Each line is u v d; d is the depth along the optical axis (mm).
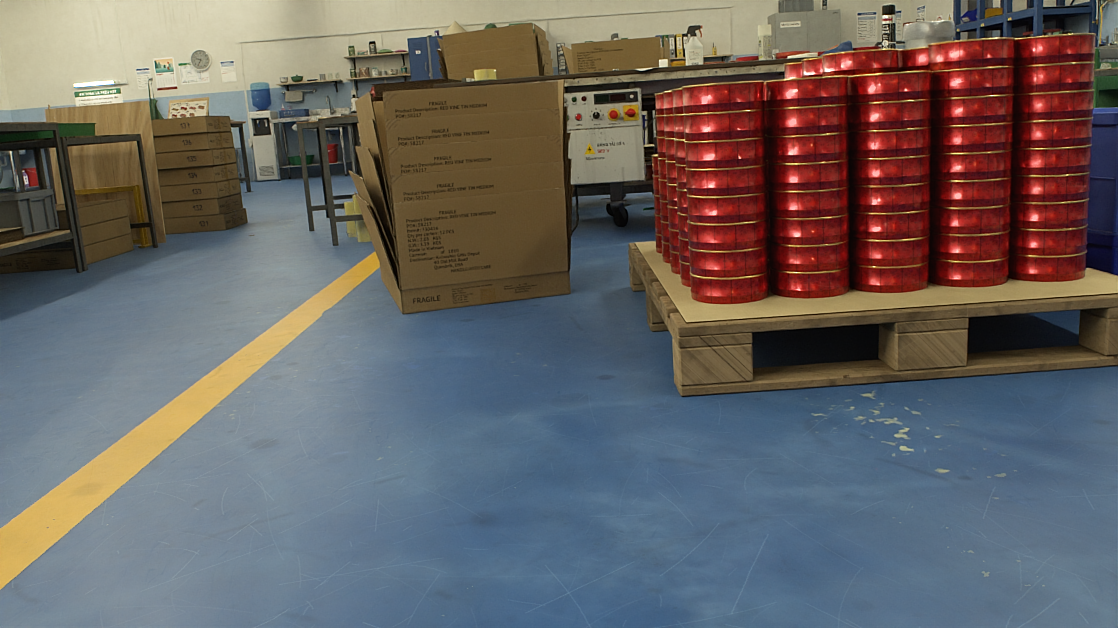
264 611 1054
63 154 4158
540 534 1209
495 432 1624
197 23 12416
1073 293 1750
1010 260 1925
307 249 4485
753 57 4509
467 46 6860
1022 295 1764
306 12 12395
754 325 1719
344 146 12779
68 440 1735
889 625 937
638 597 1032
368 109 2733
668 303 1934
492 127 2671
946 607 962
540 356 2128
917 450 1401
